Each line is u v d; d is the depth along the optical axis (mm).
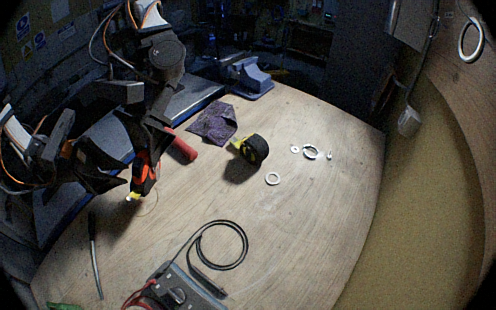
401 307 76
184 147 451
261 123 560
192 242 312
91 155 255
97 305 165
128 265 264
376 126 785
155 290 216
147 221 342
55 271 168
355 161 462
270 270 286
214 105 622
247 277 277
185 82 762
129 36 1425
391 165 396
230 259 301
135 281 243
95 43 1114
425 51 256
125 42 1432
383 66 743
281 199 391
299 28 2751
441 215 113
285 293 251
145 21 254
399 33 335
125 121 265
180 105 635
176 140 464
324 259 293
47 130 783
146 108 238
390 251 195
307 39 3159
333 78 1045
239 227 347
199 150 484
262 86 636
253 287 262
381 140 525
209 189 406
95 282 209
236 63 598
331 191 401
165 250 303
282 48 3702
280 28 3342
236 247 318
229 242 325
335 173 436
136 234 317
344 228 335
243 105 624
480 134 53
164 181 415
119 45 1391
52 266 173
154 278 232
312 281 263
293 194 399
